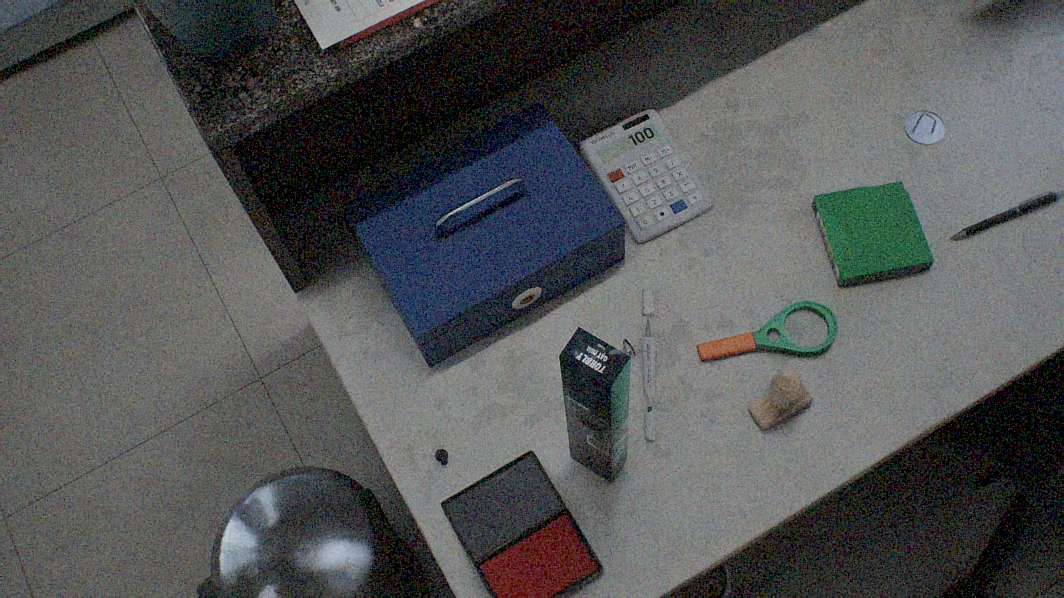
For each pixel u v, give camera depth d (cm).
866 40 135.2
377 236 118.6
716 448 115.0
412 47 102.5
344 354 122.6
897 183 124.8
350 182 132.0
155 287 213.5
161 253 216.7
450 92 129.9
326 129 123.4
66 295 214.2
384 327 123.6
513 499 114.0
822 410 115.9
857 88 132.4
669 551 110.9
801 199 126.6
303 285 125.6
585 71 136.3
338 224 129.7
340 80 100.9
